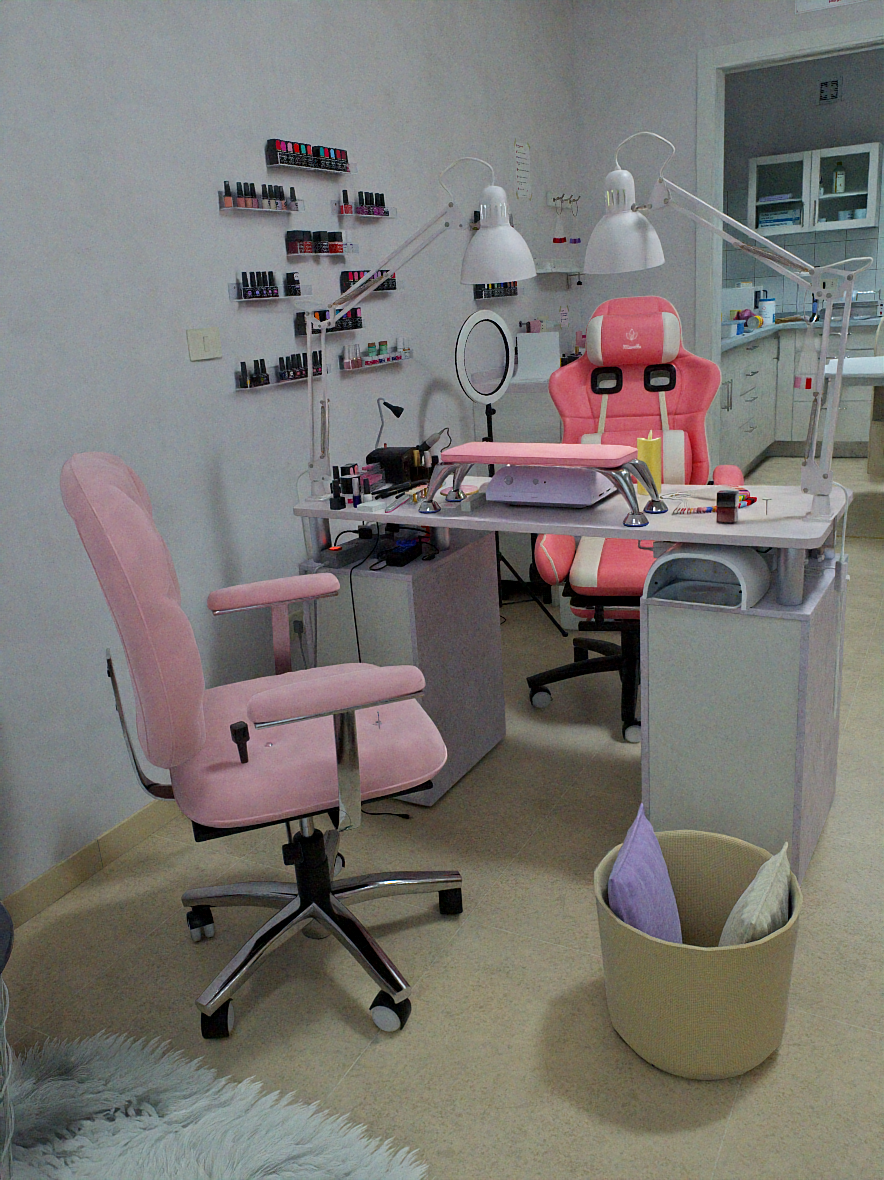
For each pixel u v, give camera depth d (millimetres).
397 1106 1555
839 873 2067
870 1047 1603
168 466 2385
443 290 3533
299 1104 1523
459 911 2002
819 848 2161
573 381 3101
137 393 2277
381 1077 1615
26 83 1952
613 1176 1406
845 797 2360
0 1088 1495
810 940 1868
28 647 2065
